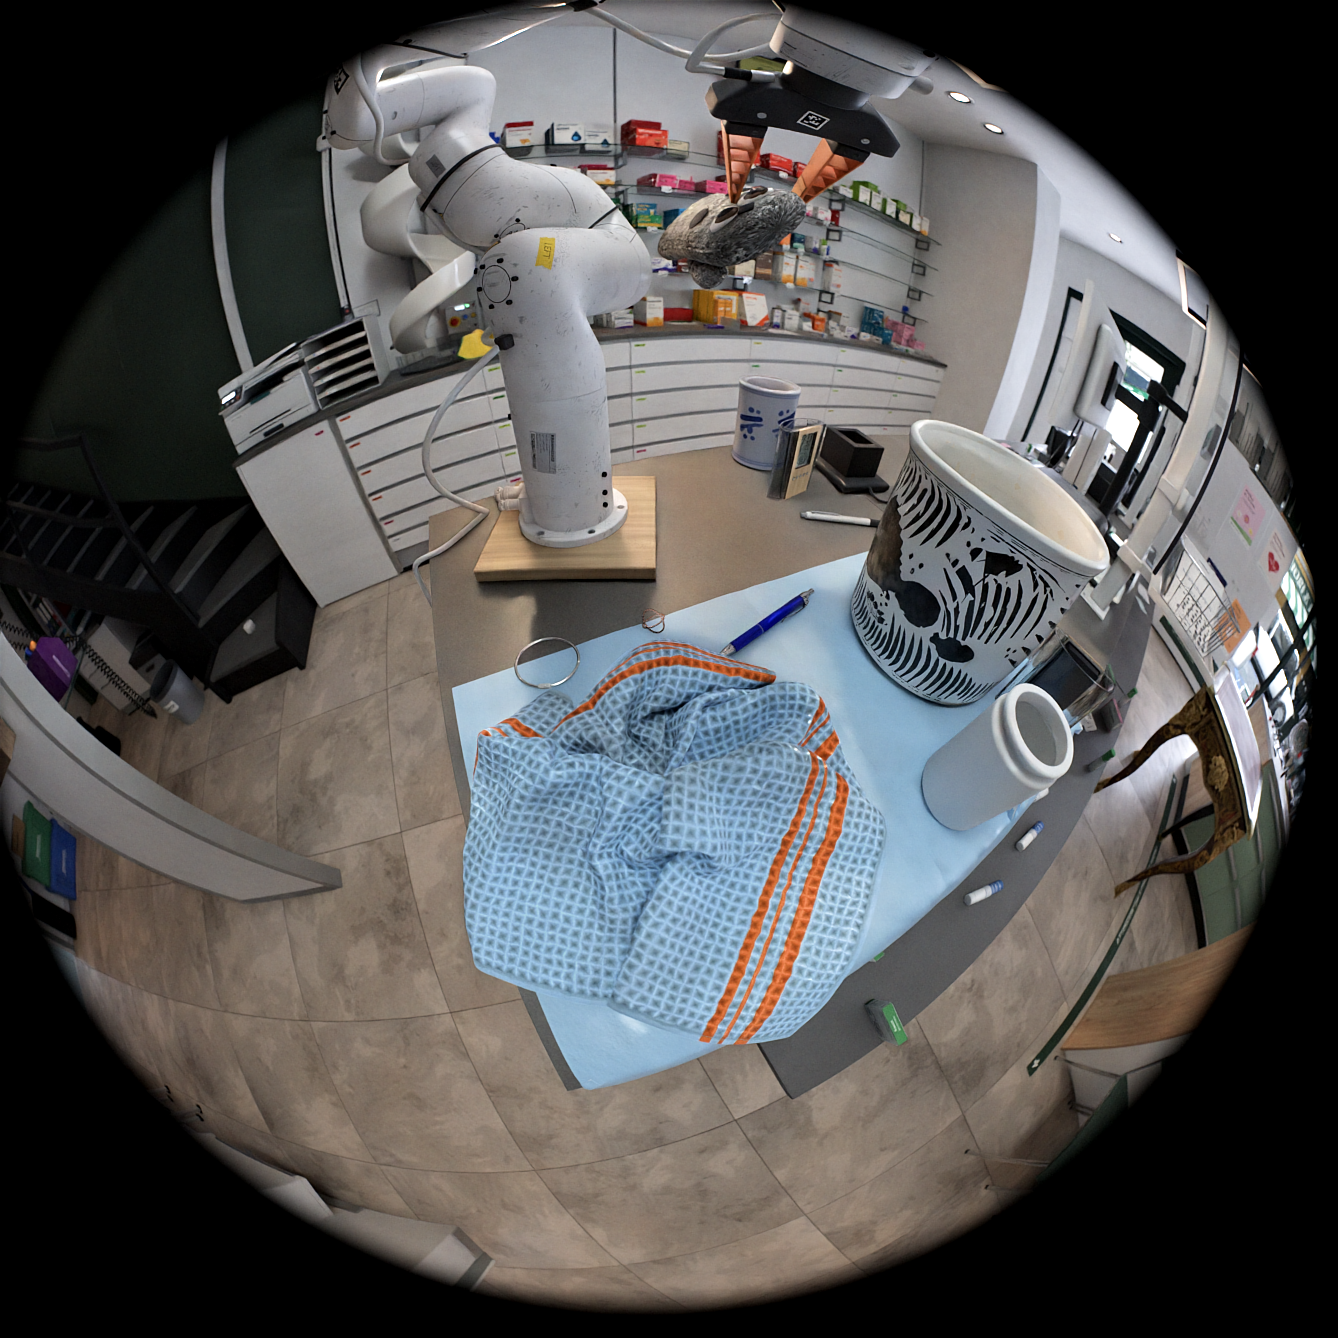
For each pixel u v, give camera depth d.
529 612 0.386
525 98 0.456
